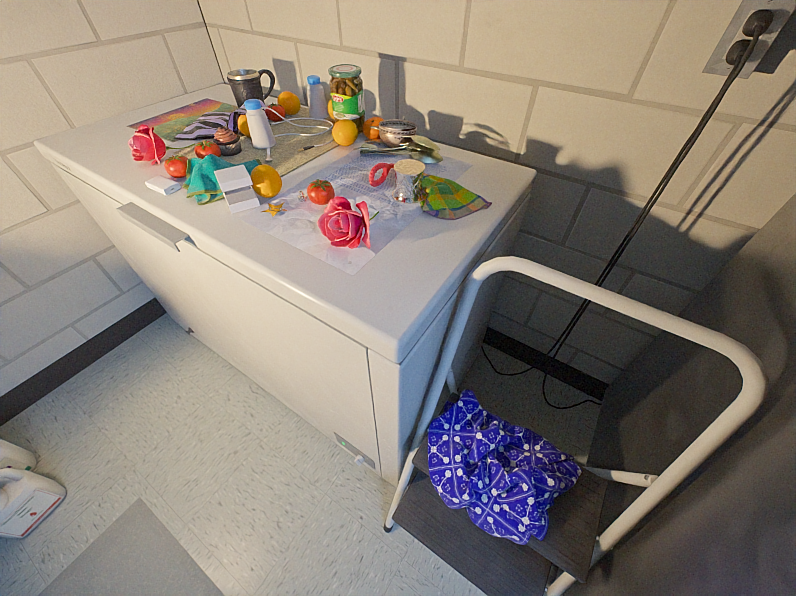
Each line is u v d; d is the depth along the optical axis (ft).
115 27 3.571
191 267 2.757
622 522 2.005
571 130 2.729
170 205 2.391
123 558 3.256
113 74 3.710
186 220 2.269
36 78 3.257
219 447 3.970
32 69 3.214
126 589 3.103
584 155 2.787
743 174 2.316
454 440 2.538
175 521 3.472
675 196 2.613
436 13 2.750
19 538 3.324
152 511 3.531
